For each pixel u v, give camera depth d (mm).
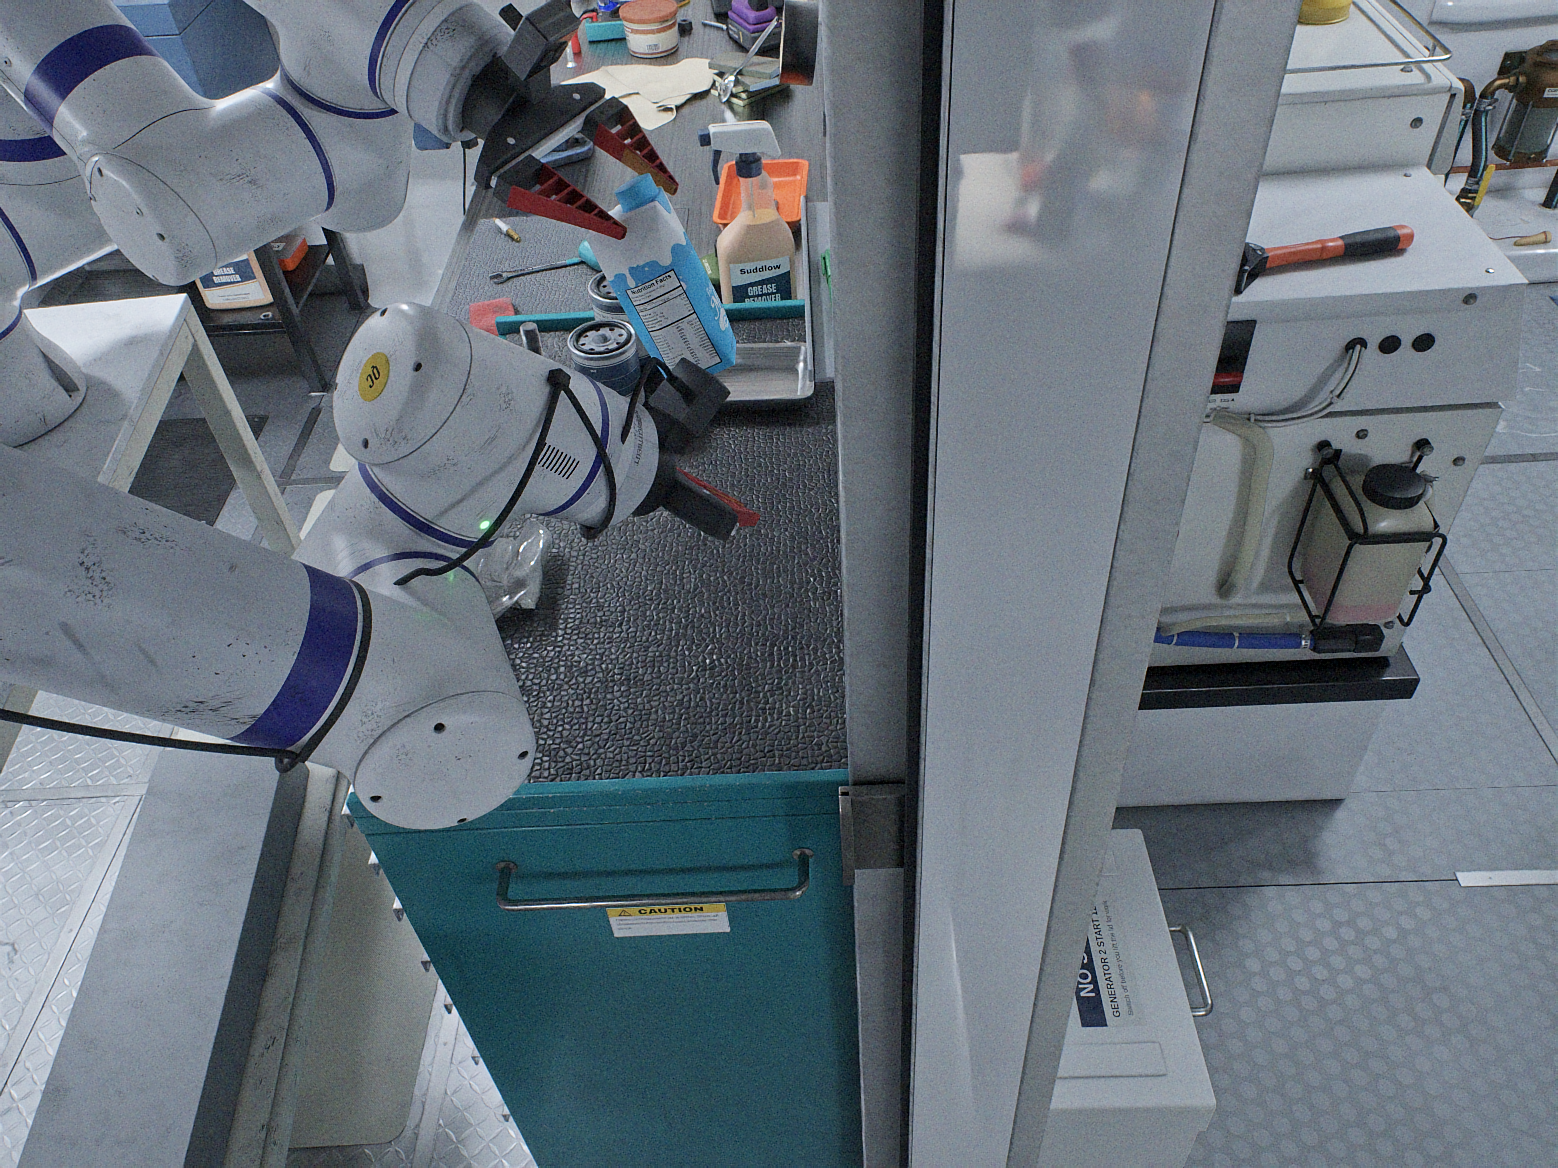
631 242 869
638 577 1177
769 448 1315
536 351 1421
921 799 825
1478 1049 1780
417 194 3388
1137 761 2021
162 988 1621
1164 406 596
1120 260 540
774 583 1160
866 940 1075
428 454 690
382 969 1973
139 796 2264
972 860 878
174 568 548
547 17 811
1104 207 523
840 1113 1414
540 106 877
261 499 1812
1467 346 1481
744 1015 1243
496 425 705
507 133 848
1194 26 471
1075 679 739
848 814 891
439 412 676
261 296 3147
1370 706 1925
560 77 2346
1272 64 482
